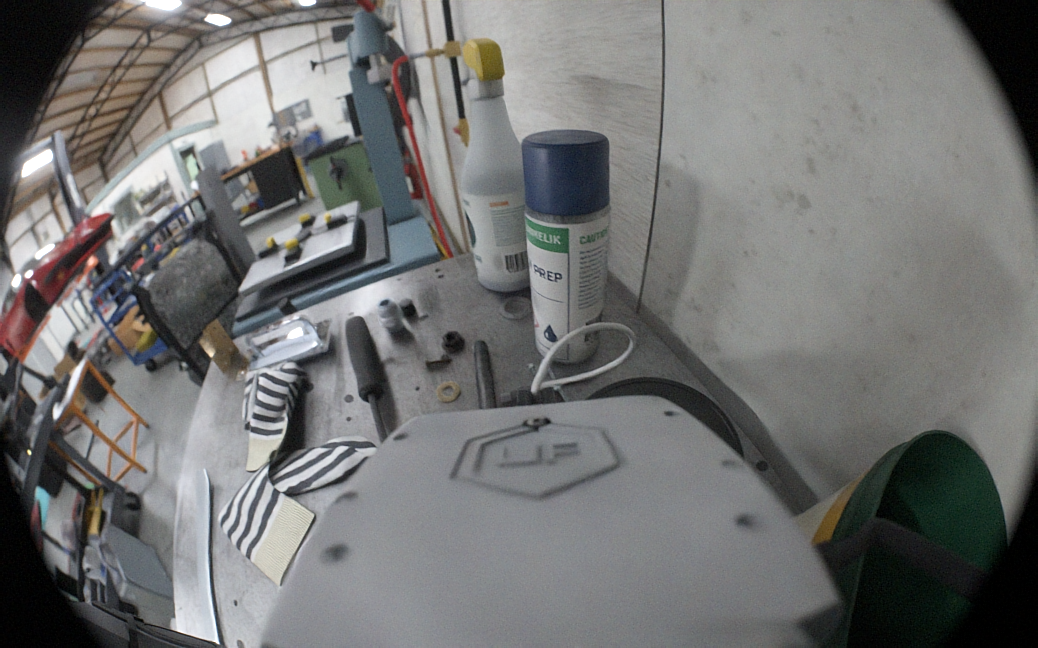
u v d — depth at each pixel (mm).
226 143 5915
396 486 61
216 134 5514
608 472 61
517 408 110
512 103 527
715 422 235
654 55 210
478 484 61
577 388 291
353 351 307
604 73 281
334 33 1132
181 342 1135
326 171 1935
